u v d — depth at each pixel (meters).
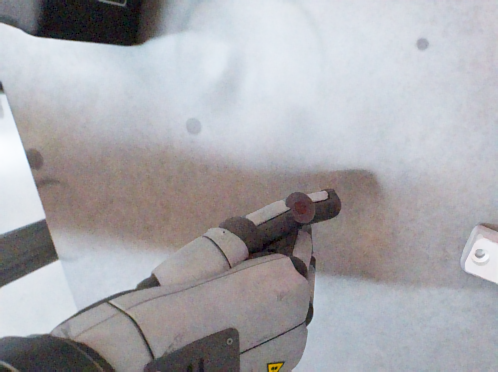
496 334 0.326
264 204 0.321
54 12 0.229
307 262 0.231
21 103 0.324
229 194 0.322
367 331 0.341
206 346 0.179
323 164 0.305
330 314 0.341
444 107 0.282
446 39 0.270
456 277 0.317
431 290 0.323
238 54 0.290
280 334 0.210
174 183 0.326
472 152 0.288
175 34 0.292
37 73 0.315
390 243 0.316
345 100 0.290
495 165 0.289
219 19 0.285
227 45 0.290
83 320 0.162
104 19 0.262
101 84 0.310
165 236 0.341
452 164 0.293
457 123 0.284
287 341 0.216
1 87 0.918
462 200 0.299
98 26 0.260
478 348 0.332
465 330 0.329
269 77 0.292
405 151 0.295
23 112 0.326
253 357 0.201
